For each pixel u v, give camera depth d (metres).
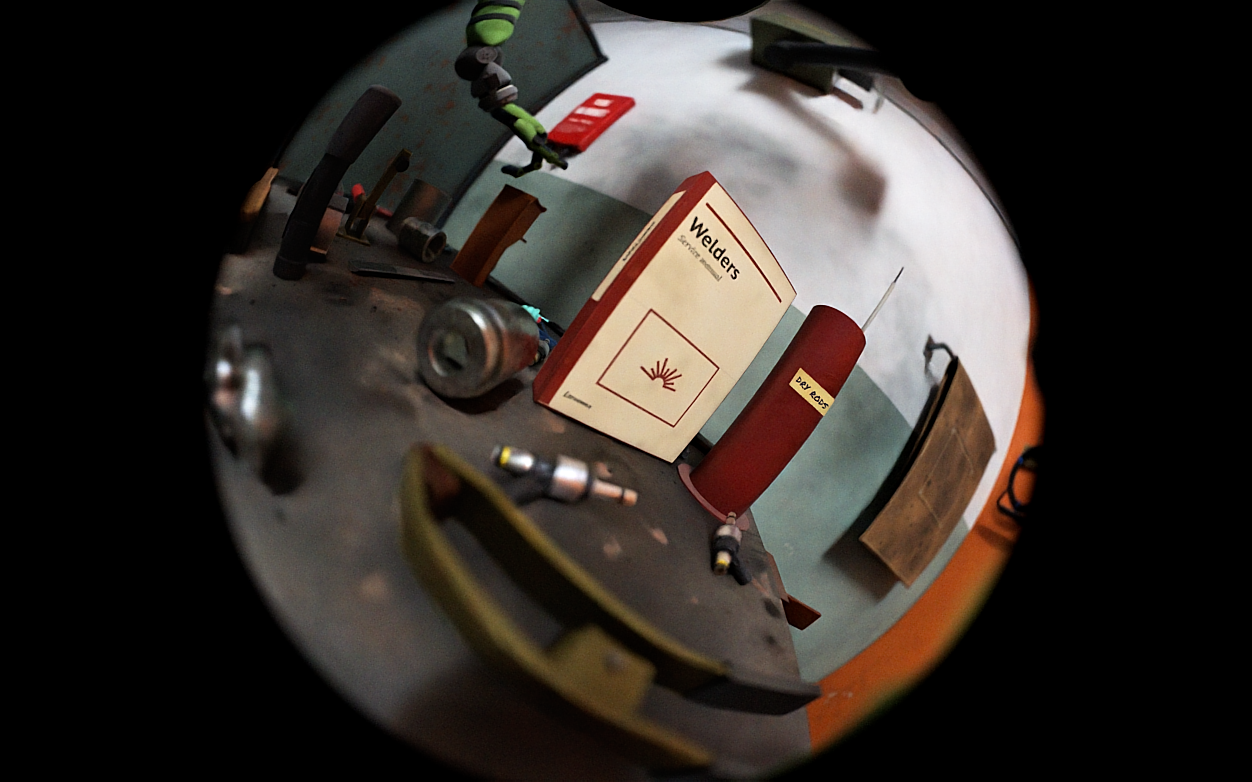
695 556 0.157
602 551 0.116
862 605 0.438
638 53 0.588
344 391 0.079
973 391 0.294
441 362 0.130
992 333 0.292
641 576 0.114
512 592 0.070
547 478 0.119
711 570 0.150
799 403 0.231
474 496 0.077
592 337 0.204
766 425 0.243
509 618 0.060
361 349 0.106
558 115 0.675
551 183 0.674
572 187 0.656
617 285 0.194
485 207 0.741
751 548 0.217
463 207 0.772
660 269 0.198
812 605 0.491
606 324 0.204
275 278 0.061
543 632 0.062
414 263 0.297
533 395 0.217
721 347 0.248
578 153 0.652
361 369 0.097
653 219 0.201
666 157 0.585
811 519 0.511
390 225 0.342
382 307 0.153
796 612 0.167
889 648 0.301
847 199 0.459
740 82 0.500
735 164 0.539
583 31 0.420
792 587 0.513
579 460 0.181
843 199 0.463
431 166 0.582
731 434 0.270
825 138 0.450
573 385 0.216
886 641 0.341
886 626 0.386
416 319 0.181
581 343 0.204
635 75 0.597
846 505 0.486
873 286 0.461
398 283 0.207
